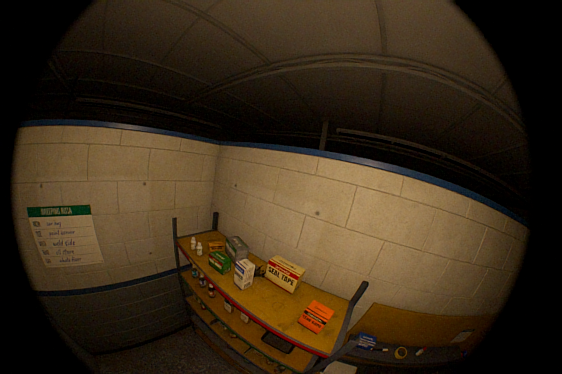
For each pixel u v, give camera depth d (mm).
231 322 656
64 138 206
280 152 871
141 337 601
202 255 826
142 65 1338
